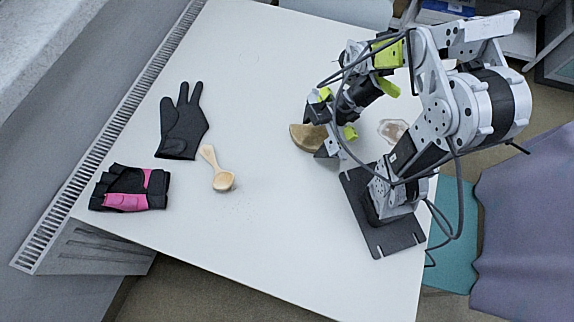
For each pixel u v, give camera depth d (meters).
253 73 0.794
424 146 0.358
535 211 0.712
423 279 0.853
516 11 0.265
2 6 0.617
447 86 0.287
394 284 0.584
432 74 0.304
